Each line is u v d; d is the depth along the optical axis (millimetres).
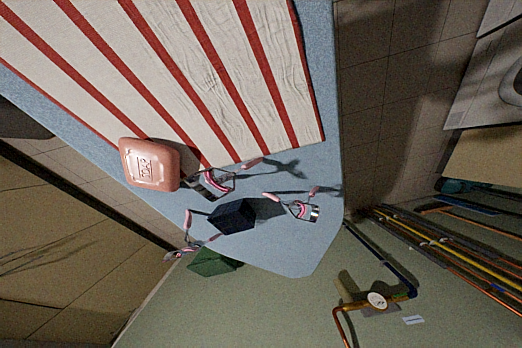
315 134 183
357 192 1305
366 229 1209
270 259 378
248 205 240
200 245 215
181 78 136
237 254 345
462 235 936
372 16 634
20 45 114
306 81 148
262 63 136
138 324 897
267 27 122
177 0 109
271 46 129
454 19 667
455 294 658
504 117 729
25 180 781
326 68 144
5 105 520
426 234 1013
